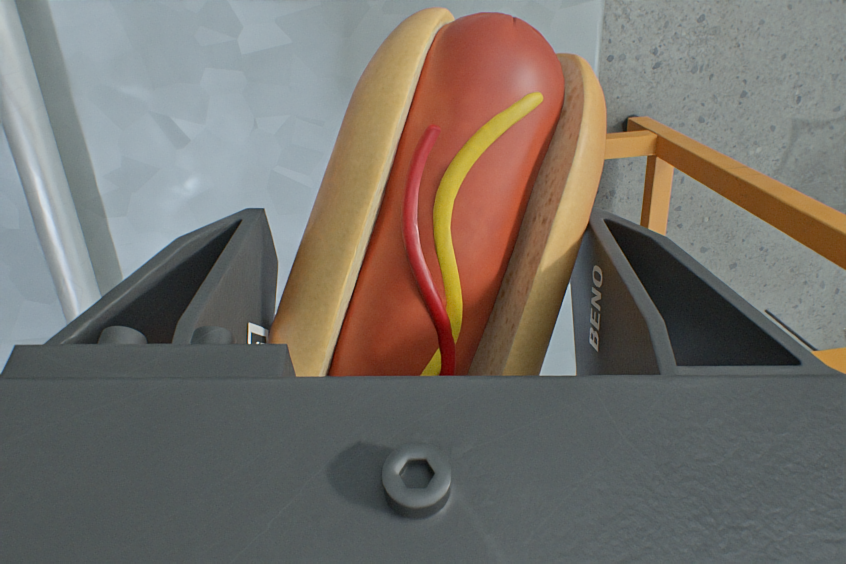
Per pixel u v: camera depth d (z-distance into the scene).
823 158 1.274
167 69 0.243
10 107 0.218
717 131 1.216
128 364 0.056
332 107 0.258
